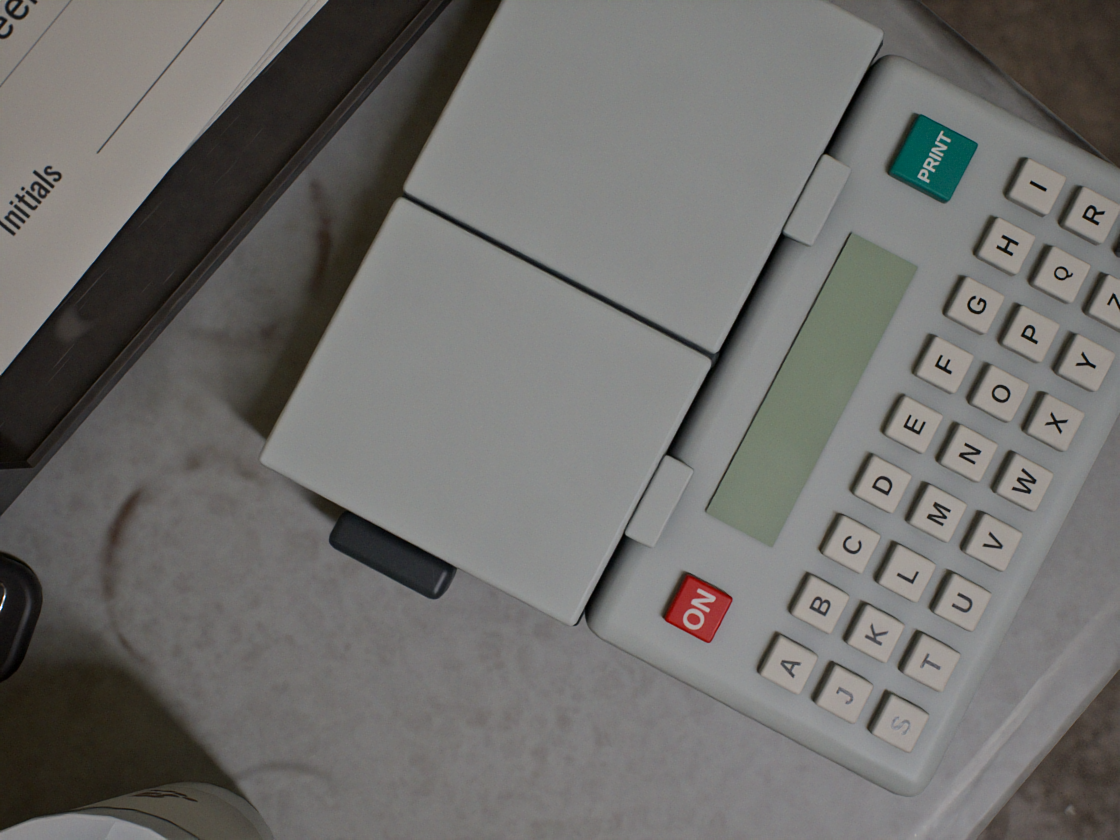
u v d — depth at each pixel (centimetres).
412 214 36.5
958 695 36.7
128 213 40.6
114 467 40.9
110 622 40.7
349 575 40.8
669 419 36.3
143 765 40.6
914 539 36.8
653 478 36.3
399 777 40.6
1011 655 40.7
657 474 36.3
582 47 36.7
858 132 37.2
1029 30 117.1
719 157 36.6
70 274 40.5
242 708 40.6
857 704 36.3
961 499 36.8
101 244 40.6
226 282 41.1
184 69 40.7
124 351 39.8
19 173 40.6
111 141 40.7
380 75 40.3
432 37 41.3
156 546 40.8
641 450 36.3
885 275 37.0
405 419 36.3
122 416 40.9
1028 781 114.9
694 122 36.6
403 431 36.3
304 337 41.0
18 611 39.9
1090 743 115.0
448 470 36.3
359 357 36.4
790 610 36.7
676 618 36.4
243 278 41.1
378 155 41.2
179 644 40.7
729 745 40.6
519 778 40.6
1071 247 37.1
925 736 36.6
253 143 40.8
